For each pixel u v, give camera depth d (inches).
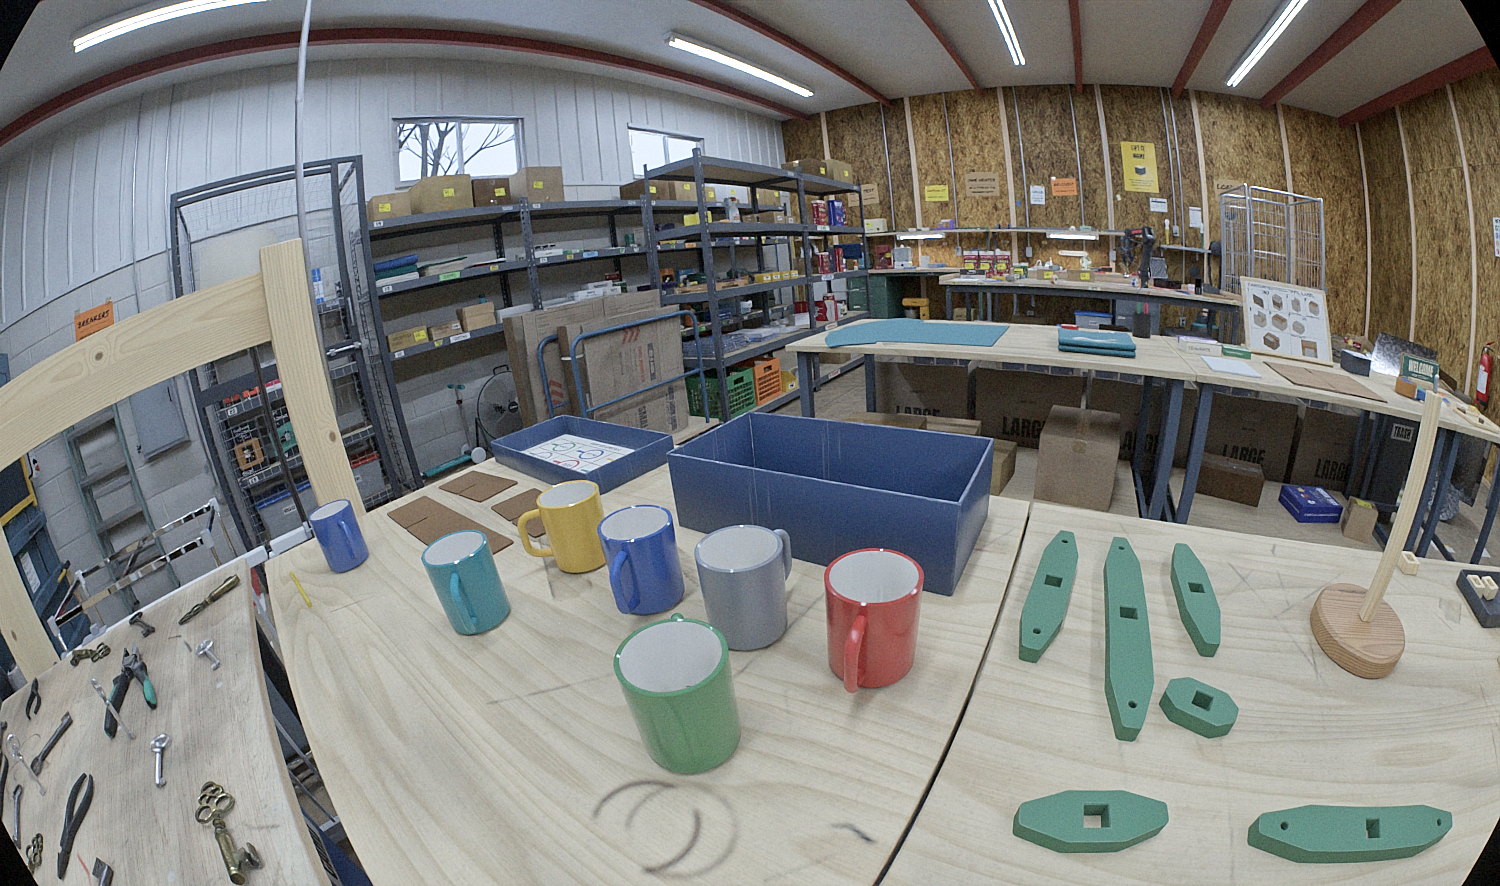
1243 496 53.79
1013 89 178.90
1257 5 50.22
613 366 94.49
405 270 105.79
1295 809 5.03
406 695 14.75
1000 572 19.10
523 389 96.72
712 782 11.88
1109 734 10.68
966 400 92.24
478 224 131.81
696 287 128.36
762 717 14.02
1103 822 8.08
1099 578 17.32
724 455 28.46
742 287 126.01
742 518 23.22
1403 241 63.92
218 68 50.35
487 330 124.51
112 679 8.67
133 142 38.33
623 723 14.08
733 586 15.80
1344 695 7.14
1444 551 22.77
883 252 233.26
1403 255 66.15
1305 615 11.10
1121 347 52.22
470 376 139.73
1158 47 103.24
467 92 117.39
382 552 25.36
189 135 52.91
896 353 66.21
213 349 22.82
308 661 15.78
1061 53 132.68
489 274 138.43
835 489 19.70
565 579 22.15
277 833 6.71
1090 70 142.41
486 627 18.40
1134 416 73.54
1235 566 15.30
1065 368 98.84
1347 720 6.31
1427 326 57.73
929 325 82.72
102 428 48.22
